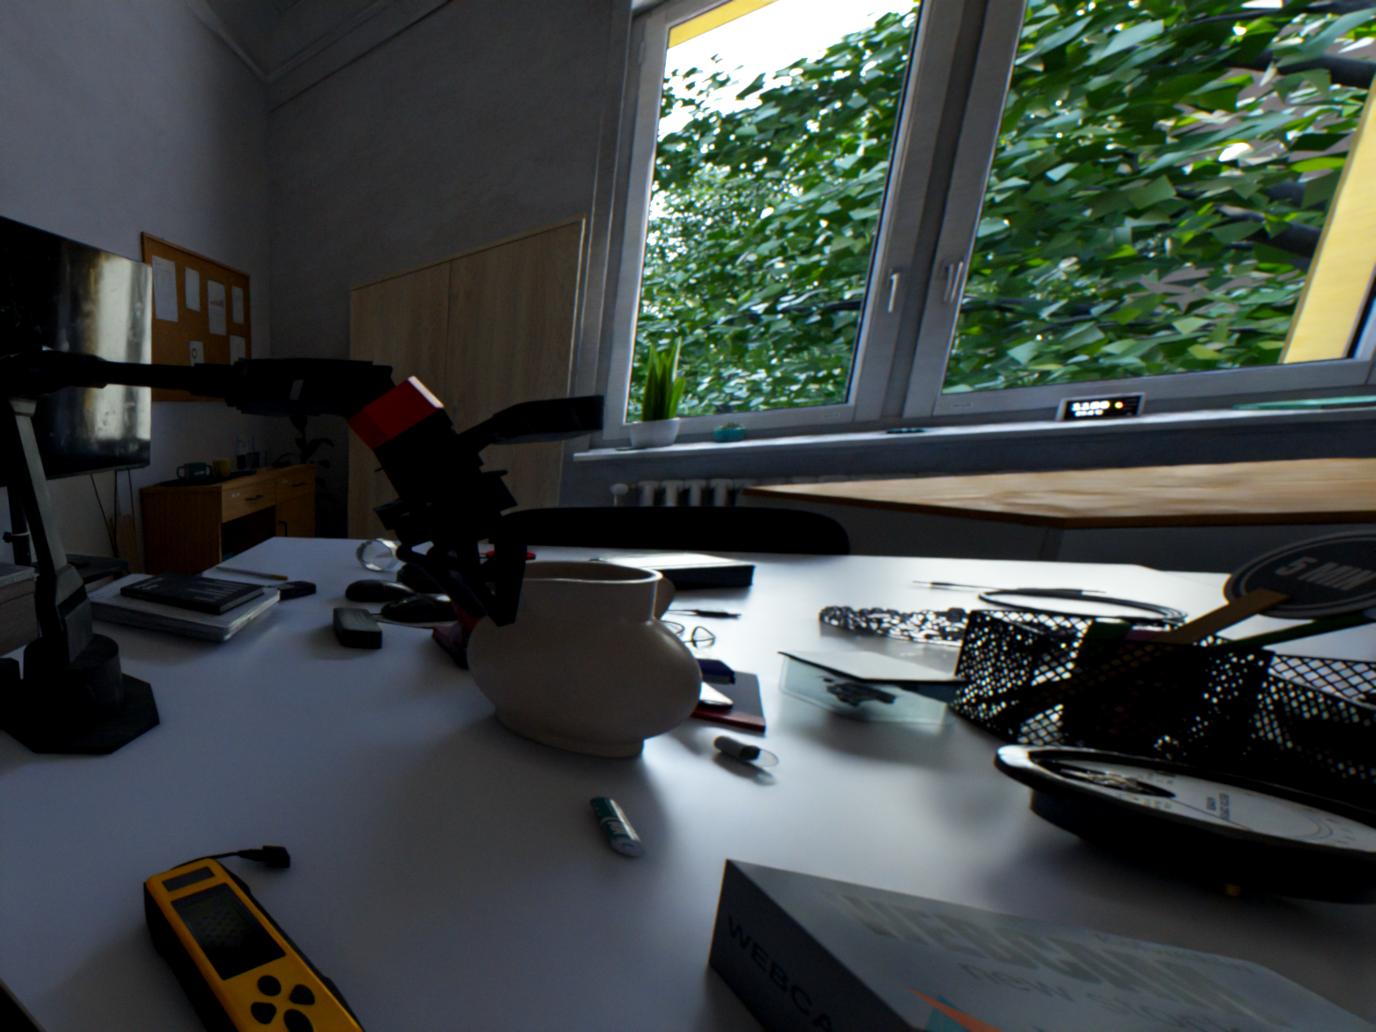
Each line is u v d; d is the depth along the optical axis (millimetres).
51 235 1254
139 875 355
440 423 358
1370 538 305
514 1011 250
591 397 327
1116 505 835
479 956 277
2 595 1010
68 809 431
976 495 994
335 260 2883
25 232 1196
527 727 453
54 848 389
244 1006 239
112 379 483
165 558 2296
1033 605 623
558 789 391
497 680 452
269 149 3031
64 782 468
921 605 656
